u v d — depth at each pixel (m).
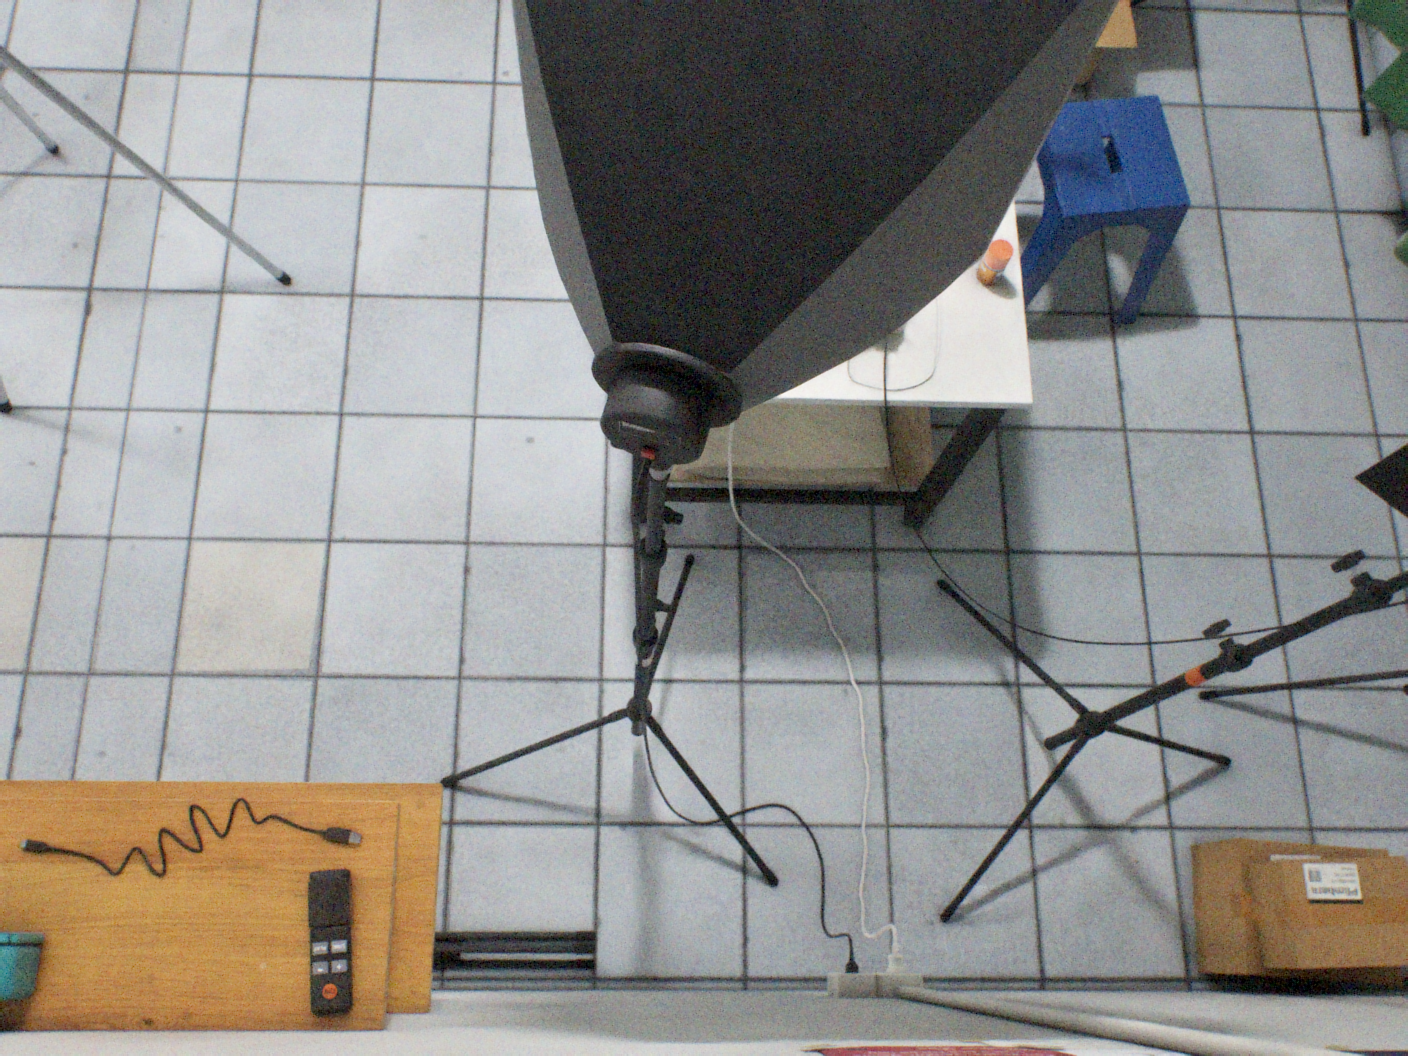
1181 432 2.924
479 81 3.136
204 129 3.057
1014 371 2.129
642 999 2.090
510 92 3.130
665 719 2.660
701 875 2.564
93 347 2.865
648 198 0.918
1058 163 2.606
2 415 2.804
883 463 2.583
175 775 2.578
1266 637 1.706
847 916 2.552
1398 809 2.672
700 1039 1.230
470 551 2.756
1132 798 2.653
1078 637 2.758
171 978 1.346
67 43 3.115
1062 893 2.586
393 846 1.399
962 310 2.161
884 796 2.631
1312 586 2.820
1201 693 2.722
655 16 0.891
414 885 1.712
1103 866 2.607
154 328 2.887
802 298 0.923
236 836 1.394
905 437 2.692
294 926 1.368
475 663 2.679
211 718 2.618
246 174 3.023
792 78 0.889
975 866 2.595
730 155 0.904
